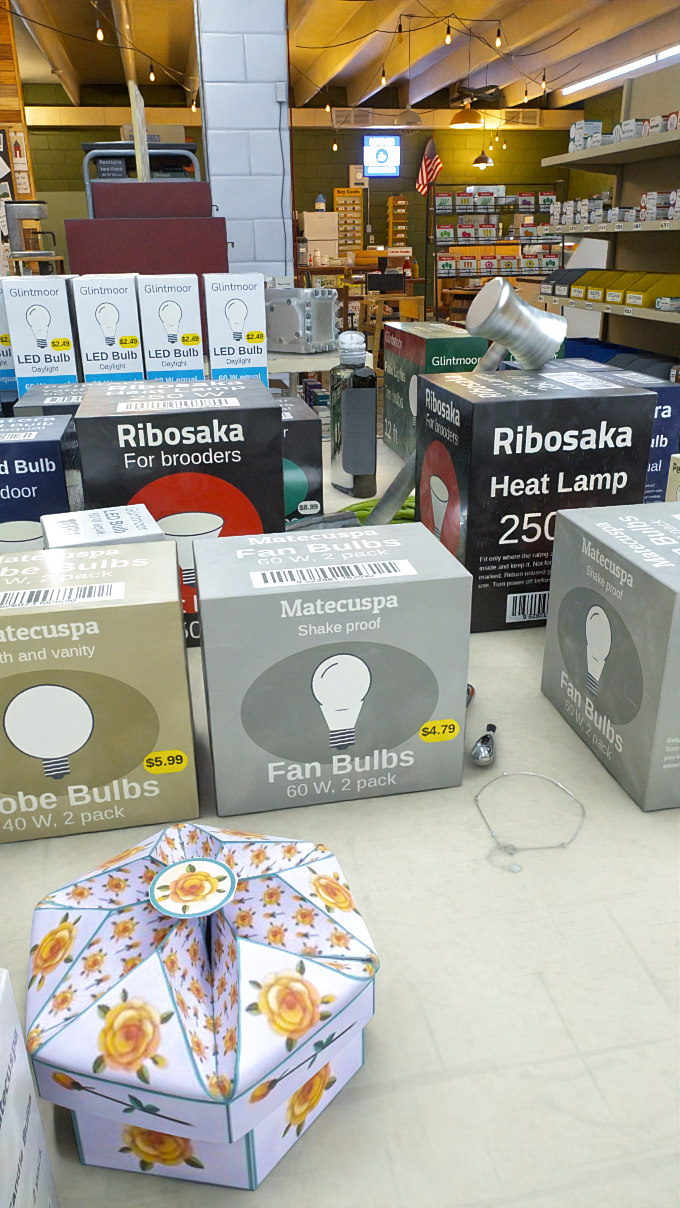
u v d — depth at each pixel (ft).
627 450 1.912
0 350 3.028
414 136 44.700
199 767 1.521
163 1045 0.776
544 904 1.194
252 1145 0.817
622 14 27.813
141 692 1.280
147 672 1.270
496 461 1.863
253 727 1.334
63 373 2.888
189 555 1.886
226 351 2.958
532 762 1.517
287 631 1.283
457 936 1.142
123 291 2.825
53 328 2.829
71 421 2.201
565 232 13.071
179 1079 0.758
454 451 1.952
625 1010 1.029
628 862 1.271
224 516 1.868
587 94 41.154
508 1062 0.967
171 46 33.721
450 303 28.620
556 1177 0.848
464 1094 0.932
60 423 2.129
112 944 0.882
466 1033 1.003
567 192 47.176
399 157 44.690
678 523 1.517
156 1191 0.842
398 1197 0.833
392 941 1.136
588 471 1.912
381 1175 0.852
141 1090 0.773
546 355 2.212
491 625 2.015
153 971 0.822
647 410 1.884
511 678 1.808
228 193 14.200
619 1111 0.910
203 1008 0.841
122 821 1.358
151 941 0.901
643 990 1.055
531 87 40.896
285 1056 0.789
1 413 2.751
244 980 0.813
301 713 1.340
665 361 12.113
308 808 1.406
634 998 1.045
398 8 24.887
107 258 6.695
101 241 6.642
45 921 0.929
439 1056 0.975
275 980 0.821
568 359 3.066
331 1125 0.902
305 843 1.048
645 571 1.311
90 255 6.665
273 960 0.836
